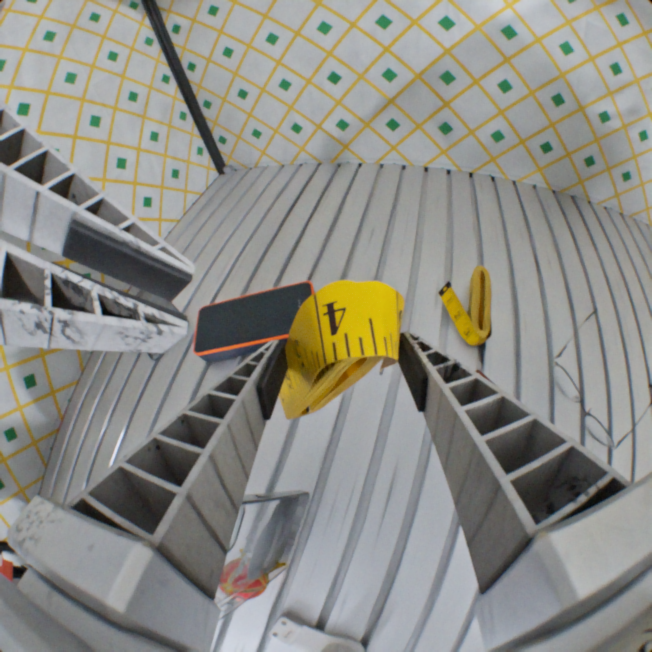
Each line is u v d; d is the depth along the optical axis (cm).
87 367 37.6
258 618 17.4
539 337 27.1
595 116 23.7
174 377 34.1
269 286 38.1
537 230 35.3
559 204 38.5
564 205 37.4
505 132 35.4
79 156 28.4
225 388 7.2
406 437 25.2
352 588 18.4
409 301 34.3
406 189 44.7
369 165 50.9
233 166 60.7
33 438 27.3
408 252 36.9
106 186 35.3
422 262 35.6
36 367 28.6
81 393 35.1
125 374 35.2
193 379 32.7
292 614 17.5
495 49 23.7
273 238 44.4
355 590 18.3
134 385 33.9
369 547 20.4
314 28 29.1
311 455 25.9
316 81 38.4
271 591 19.0
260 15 27.5
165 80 37.0
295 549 21.8
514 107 30.8
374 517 21.8
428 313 31.6
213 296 39.6
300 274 38.2
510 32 20.0
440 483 22.2
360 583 18.6
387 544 20.2
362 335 6.5
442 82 32.4
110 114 30.2
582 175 34.0
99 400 34.2
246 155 57.0
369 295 6.9
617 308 26.1
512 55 23.3
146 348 5.5
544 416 22.8
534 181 40.6
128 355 36.9
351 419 27.1
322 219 43.7
